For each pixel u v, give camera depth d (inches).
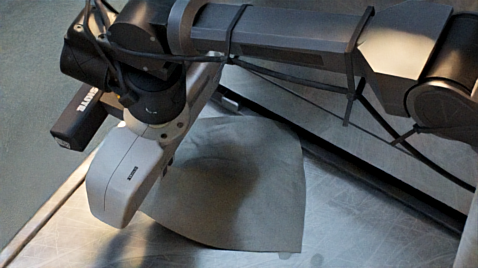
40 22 99.10
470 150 43.38
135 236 47.27
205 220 47.10
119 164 41.97
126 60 38.98
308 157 49.55
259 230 47.35
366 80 34.71
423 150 45.16
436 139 44.17
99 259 46.63
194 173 47.02
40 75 95.61
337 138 48.12
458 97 32.22
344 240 47.11
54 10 99.91
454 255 46.64
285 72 47.01
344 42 34.20
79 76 41.15
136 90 40.25
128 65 40.68
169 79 40.44
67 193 48.25
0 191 88.82
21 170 89.98
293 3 43.53
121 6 100.11
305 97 47.41
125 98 40.27
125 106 40.59
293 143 49.96
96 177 41.91
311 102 47.37
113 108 43.69
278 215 47.77
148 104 40.67
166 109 41.12
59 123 43.37
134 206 43.50
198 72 43.94
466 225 23.26
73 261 46.57
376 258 46.59
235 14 36.73
